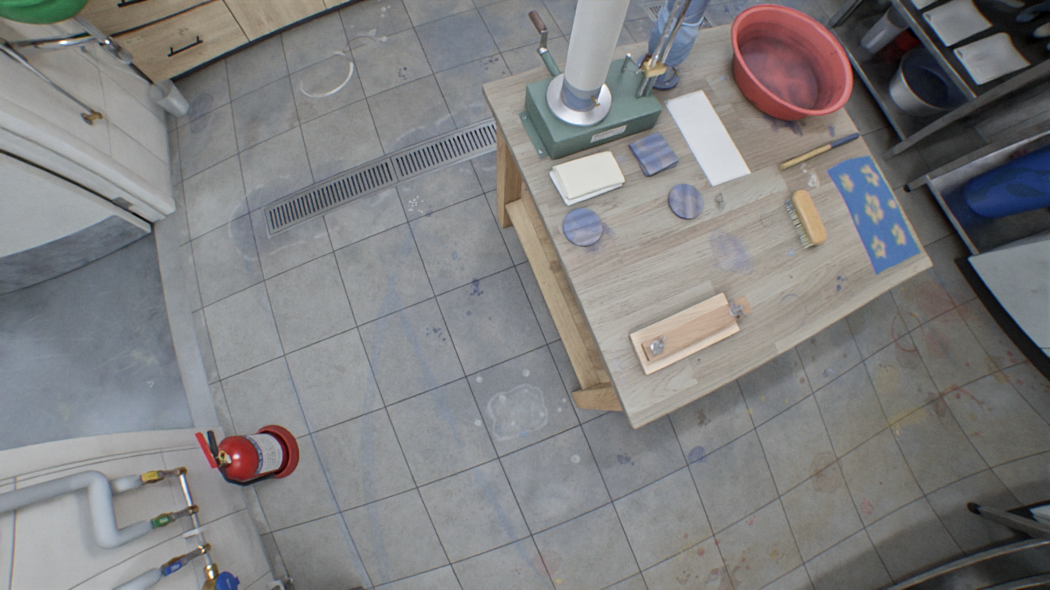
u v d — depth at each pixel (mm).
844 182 1057
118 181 1515
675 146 1062
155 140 1826
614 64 1012
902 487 1635
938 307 1814
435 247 1832
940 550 1585
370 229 1844
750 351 959
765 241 1015
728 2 2168
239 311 1763
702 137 1068
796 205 991
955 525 1607
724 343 962
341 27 2075
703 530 1605
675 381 944
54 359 1695
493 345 1754
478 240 1841
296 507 1601
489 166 1910
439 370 1731
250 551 1471
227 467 1284
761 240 1015
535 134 1057
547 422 1696
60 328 1725
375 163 1908
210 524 1329
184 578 1127
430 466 1653
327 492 1620
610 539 1600
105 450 1040
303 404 1691
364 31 2067
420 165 1908
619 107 985
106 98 1545
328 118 1955
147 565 1038
